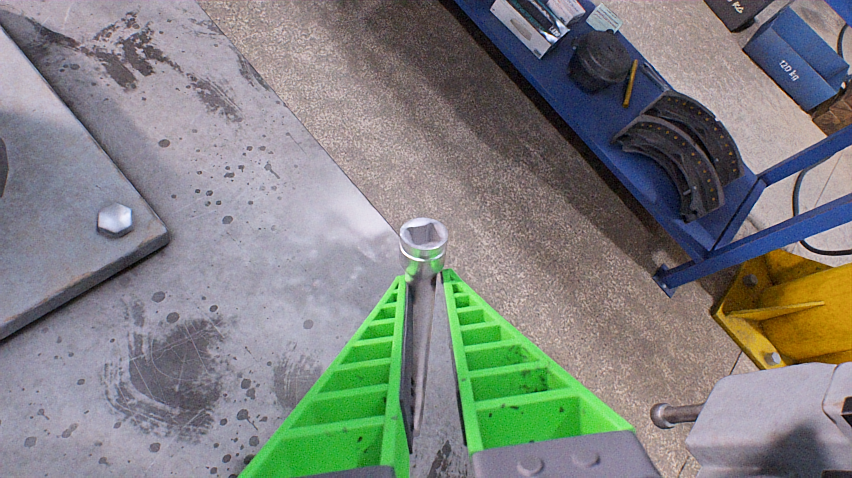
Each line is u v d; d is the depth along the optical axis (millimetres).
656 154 1592
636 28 2283
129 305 296
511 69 1860
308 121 1449
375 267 363
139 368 285
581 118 1601
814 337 1620
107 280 297
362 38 1653
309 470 111
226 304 316
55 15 352
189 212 331
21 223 275
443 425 335
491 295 1439
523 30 1615
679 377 1568
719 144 1665
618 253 1685
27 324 275
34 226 277
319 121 1463
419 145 1561
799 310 1639
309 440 109
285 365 314
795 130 2435
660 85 1821
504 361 135
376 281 359
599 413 102
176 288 309
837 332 1558
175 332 299
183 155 345
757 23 2748
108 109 339
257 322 319
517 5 1598
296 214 358
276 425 299
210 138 357
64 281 272
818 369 291
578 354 1466
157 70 363
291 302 331
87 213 290
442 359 354
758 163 2205
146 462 269
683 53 2344
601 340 1516
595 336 1514
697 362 1619
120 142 333
